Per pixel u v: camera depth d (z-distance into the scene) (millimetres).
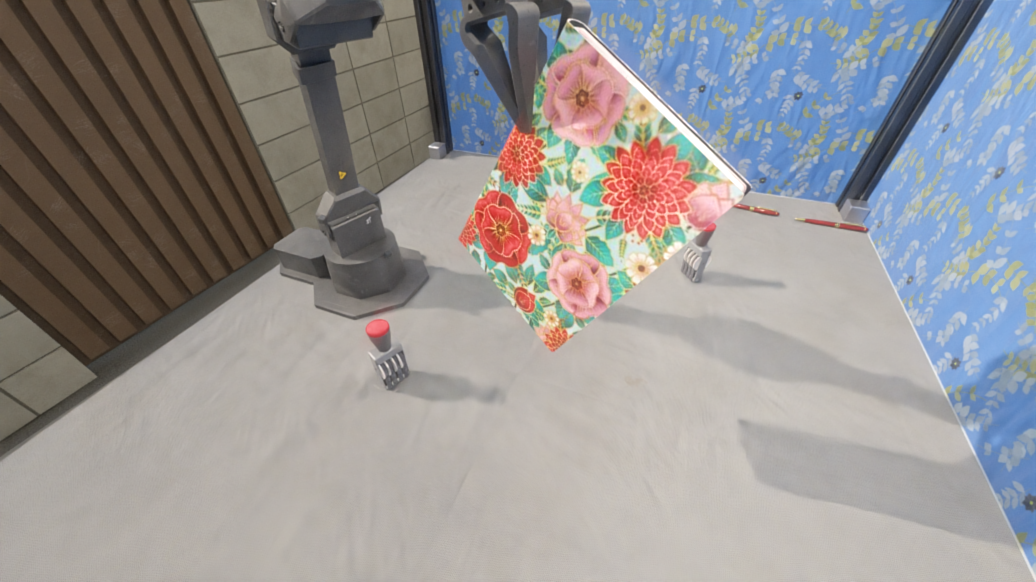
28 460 488
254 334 643
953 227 589
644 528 415
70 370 1570
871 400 524
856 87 780
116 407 543
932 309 590
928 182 672
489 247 368
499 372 573
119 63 1480
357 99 2520
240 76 1862
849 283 706
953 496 432
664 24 835
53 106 1358
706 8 793
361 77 2505
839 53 759
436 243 834
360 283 669
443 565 394
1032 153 490
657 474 457
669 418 511
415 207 955
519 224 331
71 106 1396
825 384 545
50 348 1500
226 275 2082
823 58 772
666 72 887
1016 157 511
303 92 498
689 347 601
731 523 416
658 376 562
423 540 411
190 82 1697
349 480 460
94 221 1552
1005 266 487
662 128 225
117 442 503
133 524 429
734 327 631
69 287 1512
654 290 703
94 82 1433
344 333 640
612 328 635
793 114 845
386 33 2599
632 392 542
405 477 461
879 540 402
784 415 511
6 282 1362
